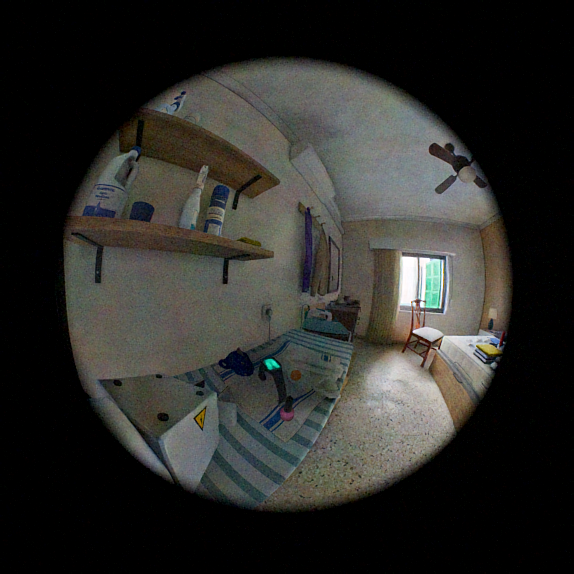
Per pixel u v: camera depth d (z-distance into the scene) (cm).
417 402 39.7
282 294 80.3
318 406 19.1
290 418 15.1
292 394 23.1
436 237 114.7
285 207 76.1
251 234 56.1
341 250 244.3
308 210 91.9
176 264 30.8
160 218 23.3
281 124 52.6
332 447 33.0
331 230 173.8
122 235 9.4
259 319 64.7
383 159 65.8
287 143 69.5
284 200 74.5
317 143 73.5
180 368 29.7
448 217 78.7
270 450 8.4
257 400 20.6
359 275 227.3
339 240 226.1
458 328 75.9
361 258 223.8
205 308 40.6
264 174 35.6
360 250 224.2
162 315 27.1
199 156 20.8
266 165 56.1
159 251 25.4
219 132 26.1
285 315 84.8
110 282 12.2
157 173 16.4
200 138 14.1
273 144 56.6
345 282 245.8
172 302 30.3
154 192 18.6
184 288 33.8
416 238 146.2
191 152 17.9
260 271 63.3
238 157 25.7
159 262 25.9
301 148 66.5
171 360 27.5
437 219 103.7
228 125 27.0
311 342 53.5
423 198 86.1
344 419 57.1
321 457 26.3
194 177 28.2
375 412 53.9
